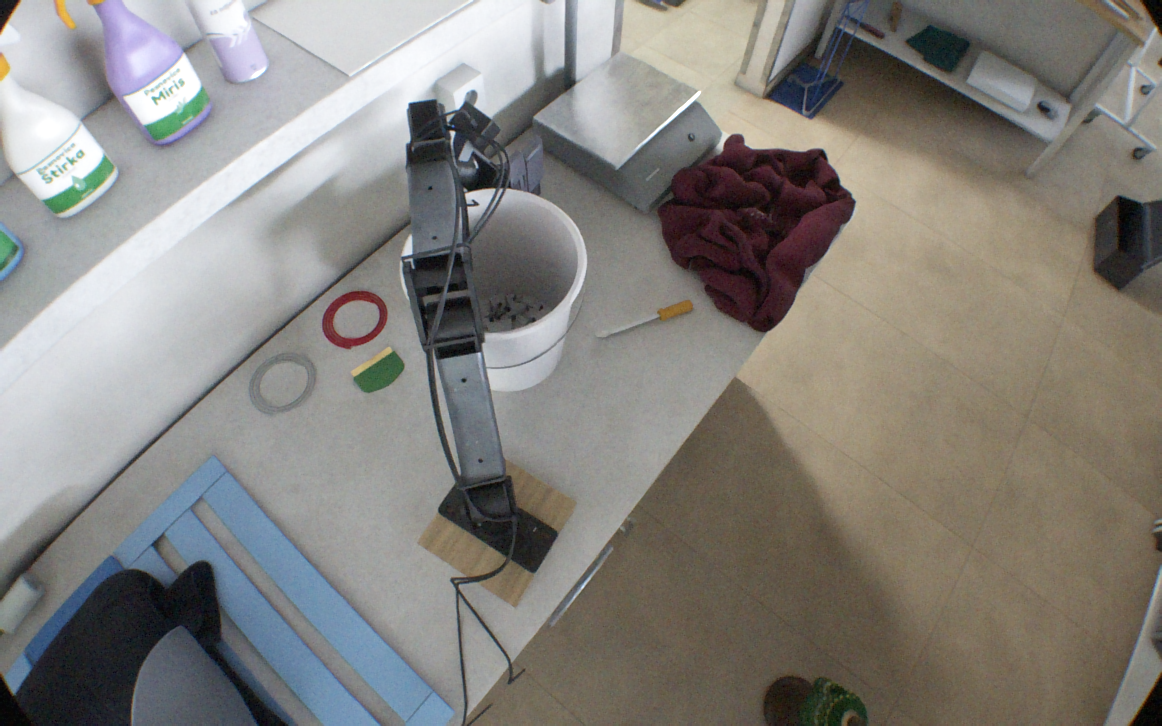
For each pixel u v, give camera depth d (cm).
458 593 85.2
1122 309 225.4
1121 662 158.9
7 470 73.8
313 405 100.6
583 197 124.5
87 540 87.7
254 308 100.2
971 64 265.2
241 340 102.1
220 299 92.7
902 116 274.7
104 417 85.4
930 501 185.6
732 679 160.3
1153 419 201.1
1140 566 174.1
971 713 154.9
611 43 141.7
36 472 78.9
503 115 125.2
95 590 73.5
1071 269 234.2
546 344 89.7
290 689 79.6
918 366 209.2
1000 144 269.6
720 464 190.2
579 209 122.9
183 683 68.7
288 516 91.5
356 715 77.5
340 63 62.1
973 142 268.8
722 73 283.5
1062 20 236.6
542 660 161.7
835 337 213.9
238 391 101.4
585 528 92.2
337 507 92.5
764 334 109.8
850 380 205.8
